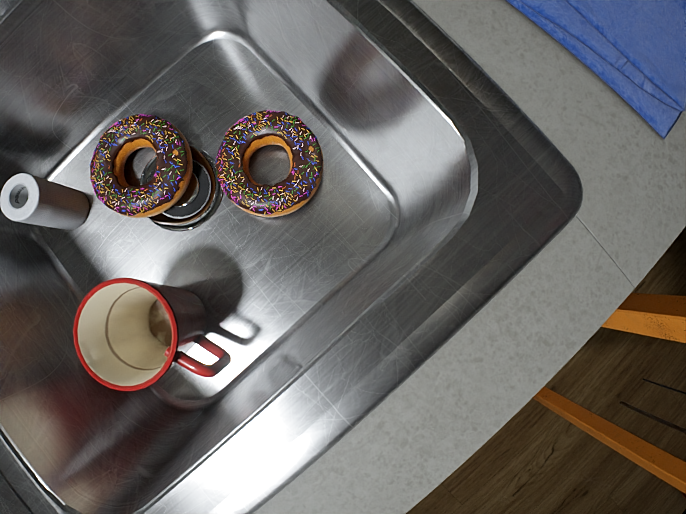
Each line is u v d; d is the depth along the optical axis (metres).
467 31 0.217
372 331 0.205
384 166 0.342
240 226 0.371
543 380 0.206
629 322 0.299
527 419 1.087
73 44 0.284
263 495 0.198
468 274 0.207
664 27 0.213
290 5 0.257
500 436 1.084
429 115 0.226
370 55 0.228
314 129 0.377
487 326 0.208
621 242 0.211
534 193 0.210
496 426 0.205
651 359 1.098
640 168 0.213
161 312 0.360
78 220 0.358
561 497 1.073
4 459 0.199
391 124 0.273
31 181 0.297
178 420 0.336
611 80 0.213
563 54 0.217
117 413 0.299
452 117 0.213
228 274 0.368
